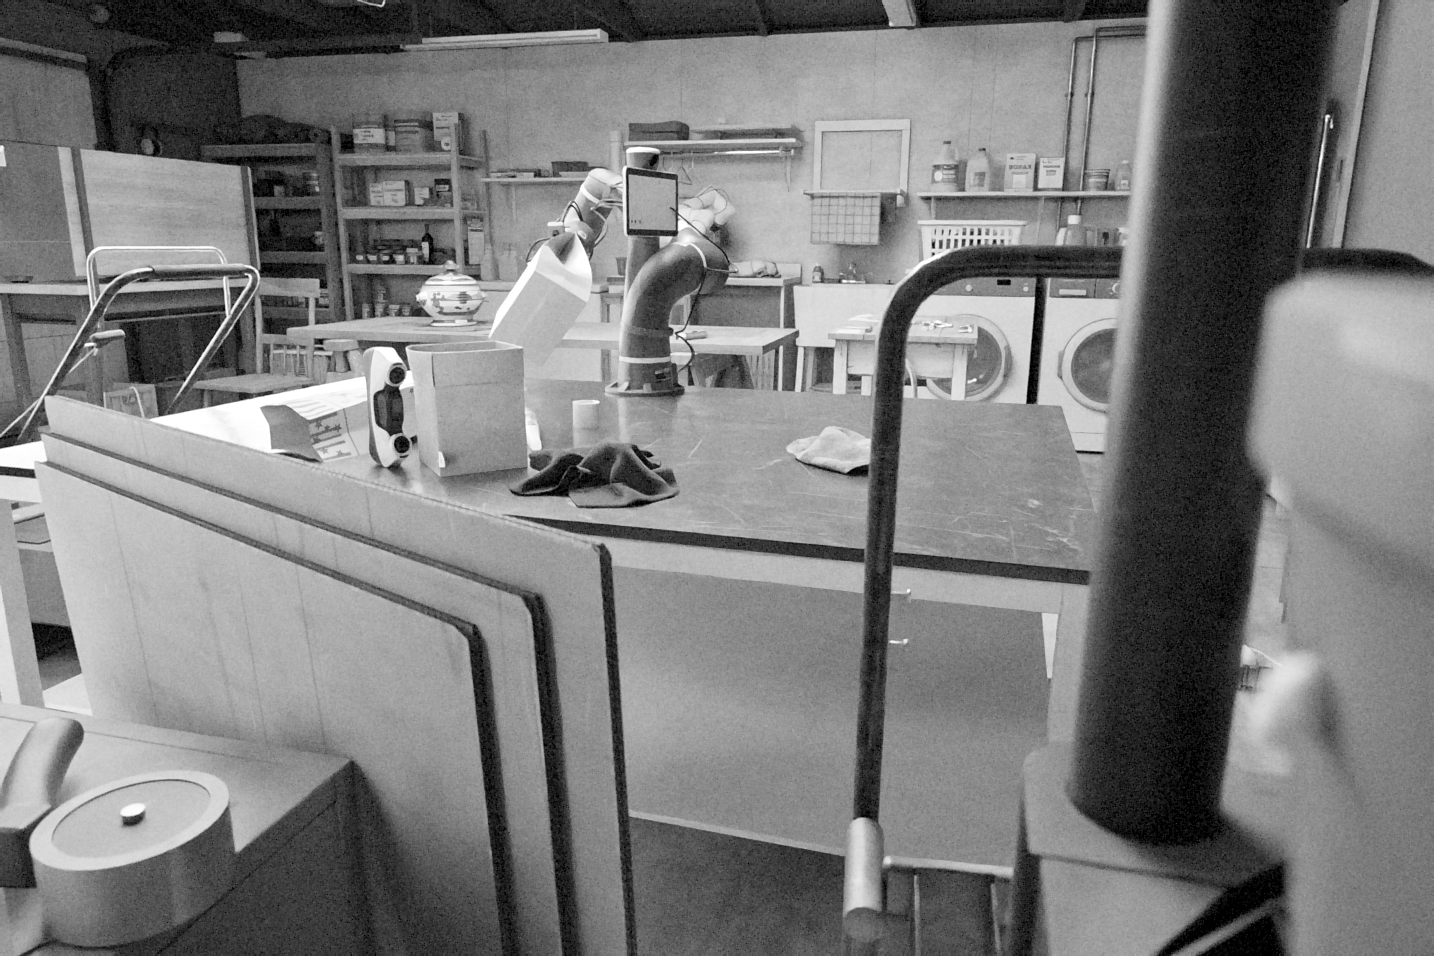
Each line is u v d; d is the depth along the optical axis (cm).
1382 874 6.9
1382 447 6.0
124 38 595.7
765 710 180.8
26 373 428.4
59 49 554.8
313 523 70.9
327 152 637.3
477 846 64.1
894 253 596.6
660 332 244.0
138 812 55.7
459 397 157.5
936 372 326.5
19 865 56.7
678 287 240.0
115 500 90.4
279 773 70.3
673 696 186.1
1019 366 517.8
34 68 536.0
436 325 418.2
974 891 65.6
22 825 56.8
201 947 58.7
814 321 557.2
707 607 231.9
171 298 454.9
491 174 653.4
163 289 443.0
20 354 425.1
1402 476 5.8
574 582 54.4
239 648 80.7
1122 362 25.0
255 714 81.9
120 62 570.5
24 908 55.6
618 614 227.0
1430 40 230.3
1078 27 543.1
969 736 171.9
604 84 619.7
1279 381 7.8
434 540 62.2
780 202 607.6
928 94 571.1
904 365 63.1
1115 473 25.4
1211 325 23.1
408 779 67.9
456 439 158.5
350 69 662.9
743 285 620.4
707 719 177.2
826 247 606.5
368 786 72.0
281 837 65.1
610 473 150.4
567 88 626.6
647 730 173.0
